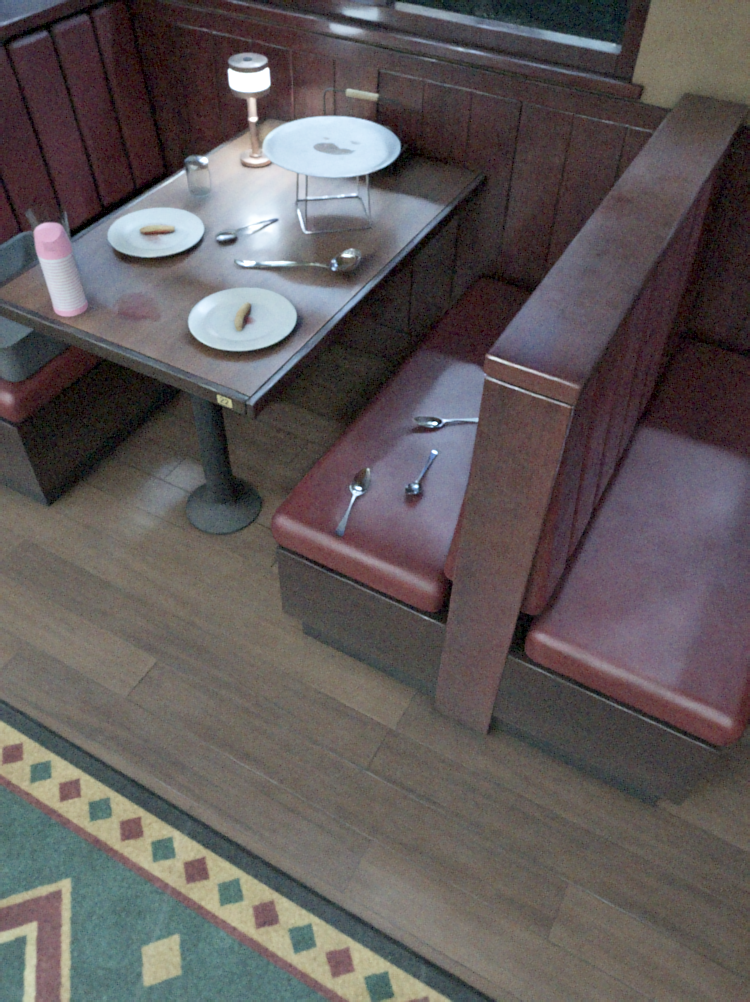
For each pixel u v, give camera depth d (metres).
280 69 2.368
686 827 1.791
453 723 1.950
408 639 1.825
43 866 1.706
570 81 1.991
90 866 1.708
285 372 1.653
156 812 1.787
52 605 2.161
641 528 1.776
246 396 1.599
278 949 1.608
